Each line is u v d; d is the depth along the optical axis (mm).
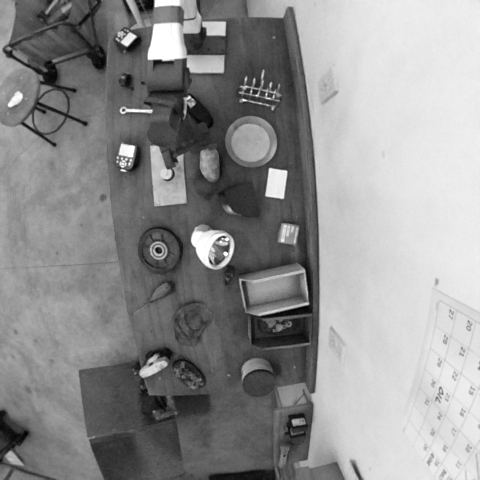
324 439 739
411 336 350
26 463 1975
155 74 429
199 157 795
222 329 872
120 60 731
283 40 756
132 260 823
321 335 801
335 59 508
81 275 1713
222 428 1963
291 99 787
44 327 1747
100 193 1650
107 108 752
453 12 180
